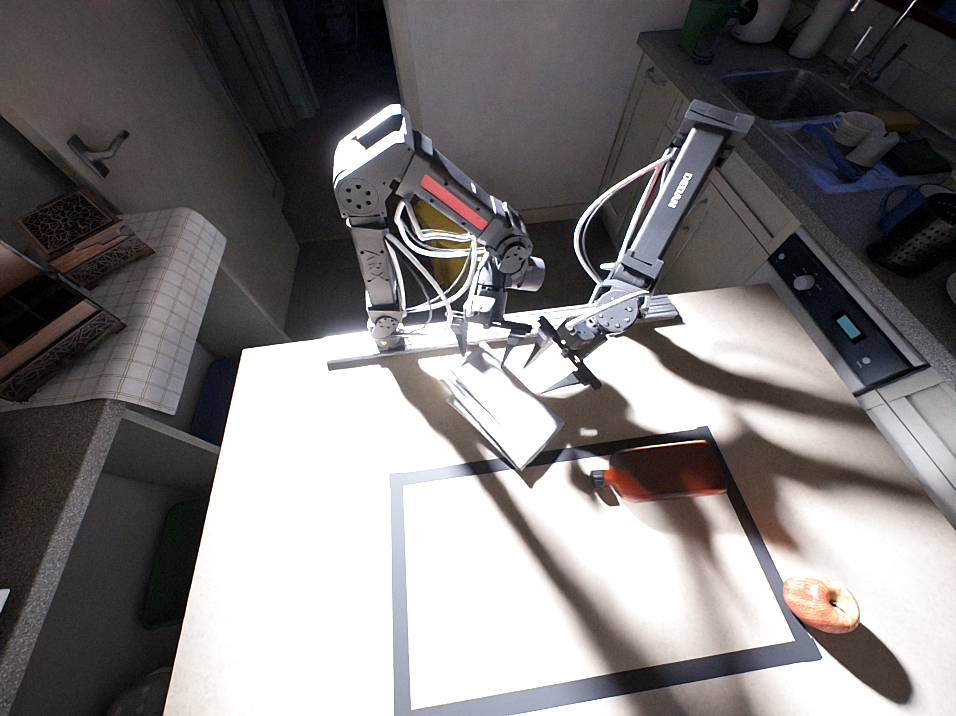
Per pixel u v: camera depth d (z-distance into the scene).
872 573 0.554
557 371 0.743
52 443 0.618
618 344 0.774
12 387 0.625
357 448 0.668
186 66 1.311
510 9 1.347
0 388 0.612
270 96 2.645
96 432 0.630
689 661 0.504
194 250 0.911
